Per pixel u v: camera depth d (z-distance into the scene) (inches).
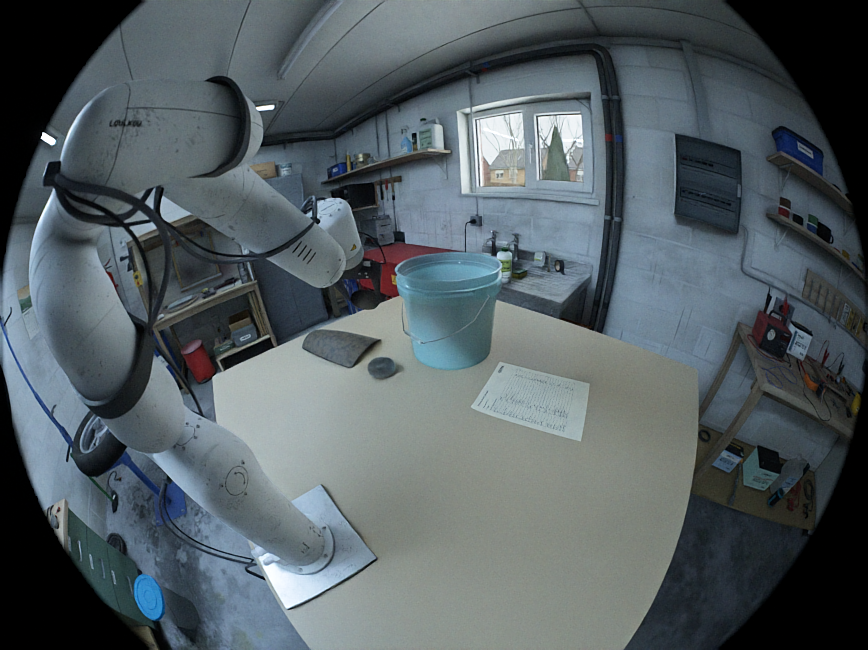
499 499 16.05
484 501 16.06
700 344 39.30
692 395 20.41
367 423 23.68
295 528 10.14
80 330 2.24
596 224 50.38
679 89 21.24
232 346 88.32
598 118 38.37
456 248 84.25
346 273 20.55
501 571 11.12
